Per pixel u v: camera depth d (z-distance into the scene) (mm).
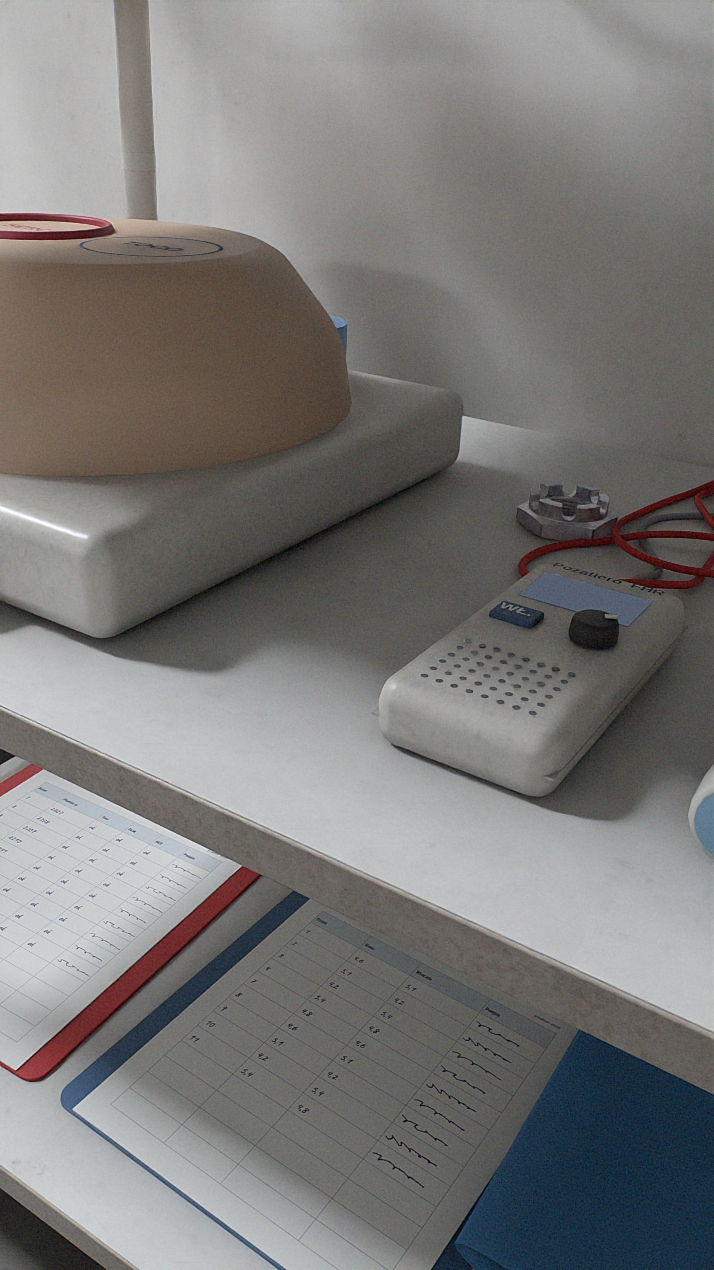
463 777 355
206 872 741
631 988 274
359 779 352
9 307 452
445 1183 538
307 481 503
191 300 473
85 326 453
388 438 557
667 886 310
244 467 477
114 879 730
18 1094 577
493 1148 557
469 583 496
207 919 700
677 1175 545
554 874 313
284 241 864
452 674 364
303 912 709
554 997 286
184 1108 570
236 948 678
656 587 471
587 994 279
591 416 777
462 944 298
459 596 483
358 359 867
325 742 371
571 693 356
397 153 783
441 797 345
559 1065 592
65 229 564
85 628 419
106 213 955
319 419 523
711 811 313
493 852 321
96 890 719
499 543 542
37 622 442
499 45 715
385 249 817
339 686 406
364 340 858
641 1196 533
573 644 387
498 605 408
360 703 395
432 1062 604
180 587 445
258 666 417
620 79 682
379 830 328
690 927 295
